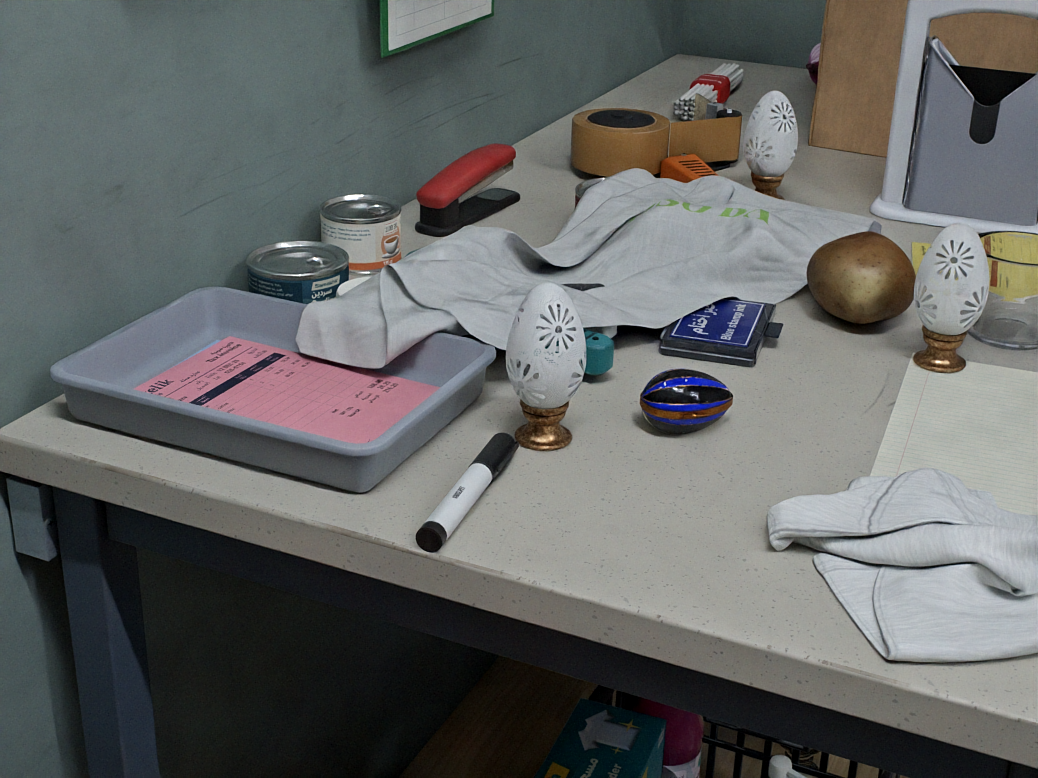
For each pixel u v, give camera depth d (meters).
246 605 1.360
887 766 0.815
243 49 1.180
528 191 1.518
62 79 0.999
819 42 2.076
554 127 1.751
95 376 1.036
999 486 0.955
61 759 1.152
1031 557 0.826
